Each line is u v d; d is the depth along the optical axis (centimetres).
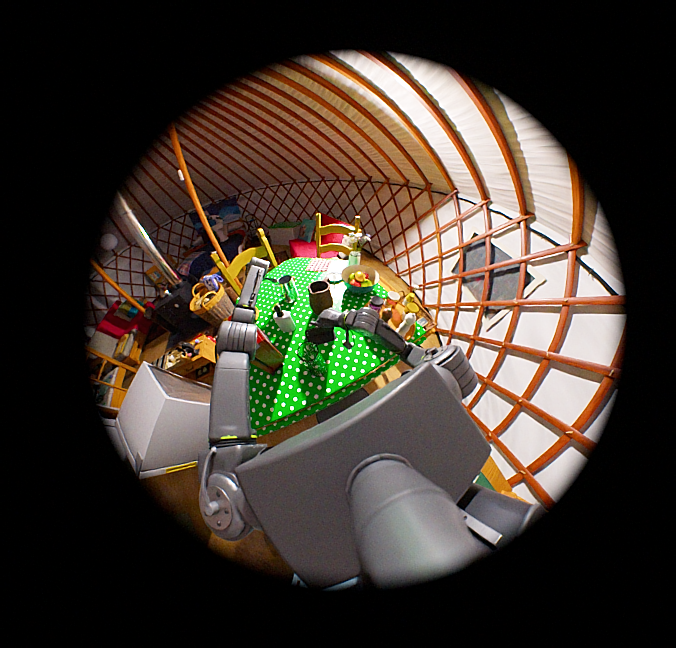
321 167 156.0
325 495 6.0
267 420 37.1
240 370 18.6
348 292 82.2
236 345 21.4
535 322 41.9
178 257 171.5
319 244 122.2
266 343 37.7
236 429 11.9
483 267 80.8
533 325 43.2
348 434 9.8
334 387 48.7
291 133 69.5
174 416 23.0
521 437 28.3
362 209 212.3
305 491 6.0
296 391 45.8
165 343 98.3
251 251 74.1
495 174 31.7
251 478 5.6
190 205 126.4
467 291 105.1
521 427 31.5
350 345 37.1
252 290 31.7
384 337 38.4
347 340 38.5
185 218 139.9
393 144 65.2
